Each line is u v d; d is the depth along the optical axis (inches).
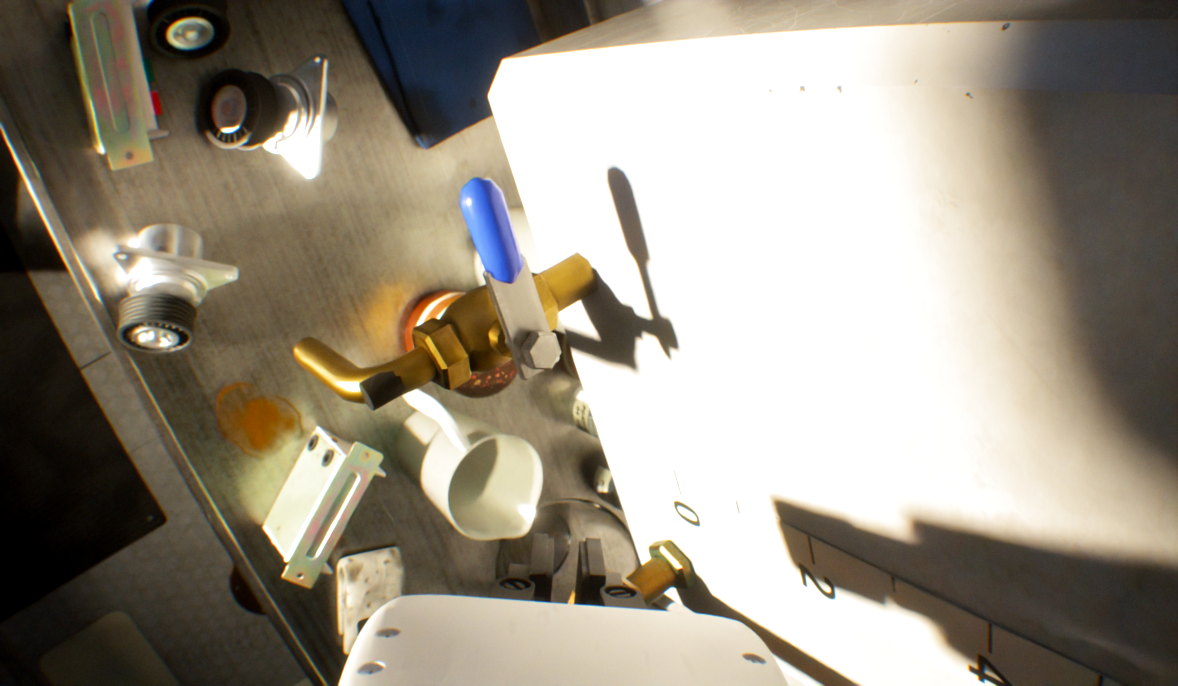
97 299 23.43
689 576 16.31
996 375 8.26
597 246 13.39
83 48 19.61
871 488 10.78
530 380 33.93
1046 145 6.64
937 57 7.31
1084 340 7.21
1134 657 8.28
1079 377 7.43
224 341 26.48
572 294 13.68
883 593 11.56
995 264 7.66
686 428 13.92
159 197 24.32
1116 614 8.26
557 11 29.93
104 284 23.87
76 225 23.02
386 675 6.31
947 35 7.28
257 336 27.11
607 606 9.10
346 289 28.62
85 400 53.55
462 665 6.49
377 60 27.23
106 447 54.95
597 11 28.83
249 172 25.80
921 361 9.04
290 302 27.54
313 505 26.46
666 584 16.23
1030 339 7.71
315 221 27.45
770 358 11.22
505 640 7.04
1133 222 6.31
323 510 26.51
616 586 9.77
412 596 8.18
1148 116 5.79
